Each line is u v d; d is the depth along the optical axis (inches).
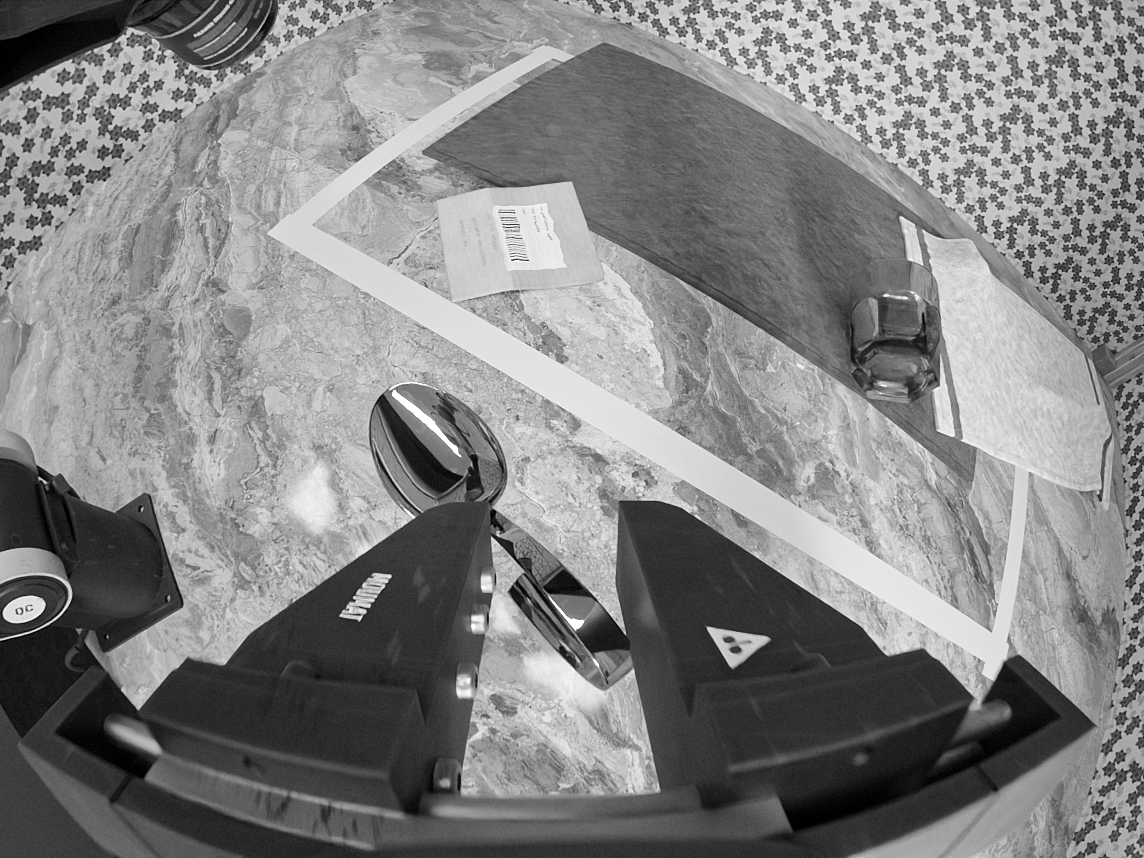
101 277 12.36
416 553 3.64
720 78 22.98
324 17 19.52
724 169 18.67
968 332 17.68
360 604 2.90
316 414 12.06
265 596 10.06
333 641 2.52
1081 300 20.15
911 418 15.18
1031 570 13.90
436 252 14.68
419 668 2.38
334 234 14.42
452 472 6.25
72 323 11.48
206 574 9.90
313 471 11.48
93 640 8.29
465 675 2.79
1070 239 18.22
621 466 12.90
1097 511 16.08
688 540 3.93
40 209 11.32
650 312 15.02
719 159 18.93
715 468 13.30
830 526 13.20
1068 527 15.18
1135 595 13.68
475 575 3.74
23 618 4.66
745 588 3.20
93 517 7.32
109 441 10.47
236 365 12.15
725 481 13.20
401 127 17.05
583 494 12.44
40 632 28.48
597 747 10.04
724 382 14.47
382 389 12.64
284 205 14.66
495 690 10.25
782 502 13.23
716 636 2.67
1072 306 20.95
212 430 11.32
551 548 11.78
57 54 2.41
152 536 9.60
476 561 3.82
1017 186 18.66
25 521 5.03
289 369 12.40
